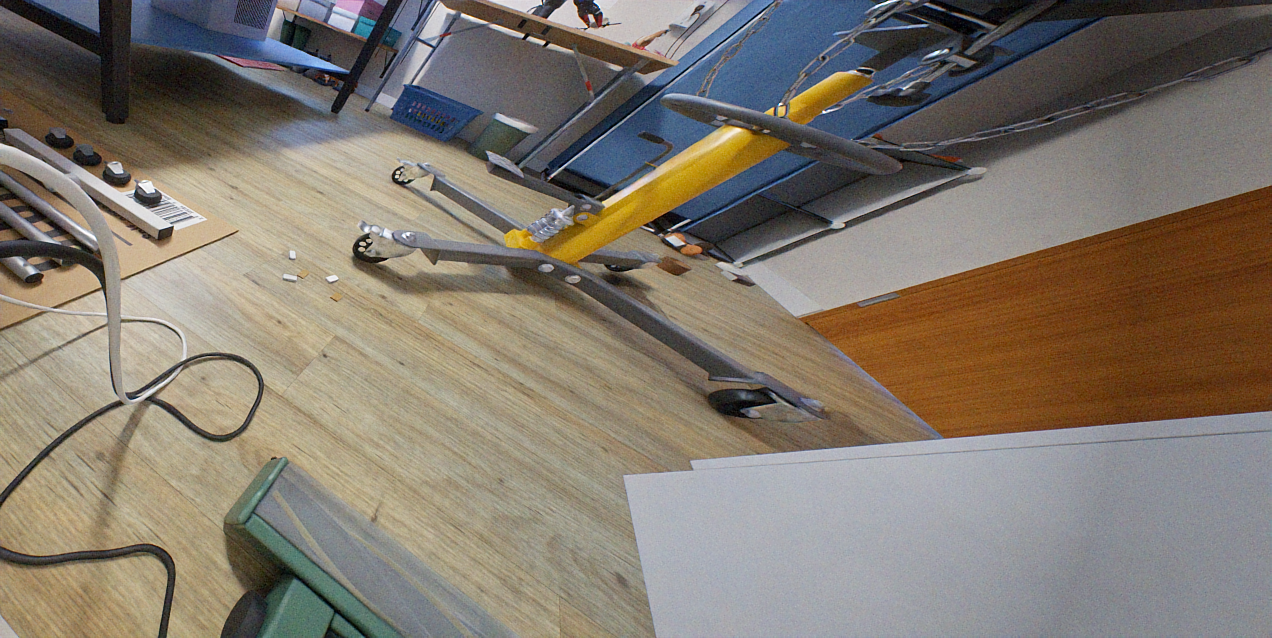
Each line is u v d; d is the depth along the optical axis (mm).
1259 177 819
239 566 278
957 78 1140
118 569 257
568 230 802
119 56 747
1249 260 746
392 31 2107
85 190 594
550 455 460
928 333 1036
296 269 618
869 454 320
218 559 278
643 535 399
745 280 1497
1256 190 808
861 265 1332
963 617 230
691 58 1519
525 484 415
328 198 907
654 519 403
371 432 408
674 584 347
